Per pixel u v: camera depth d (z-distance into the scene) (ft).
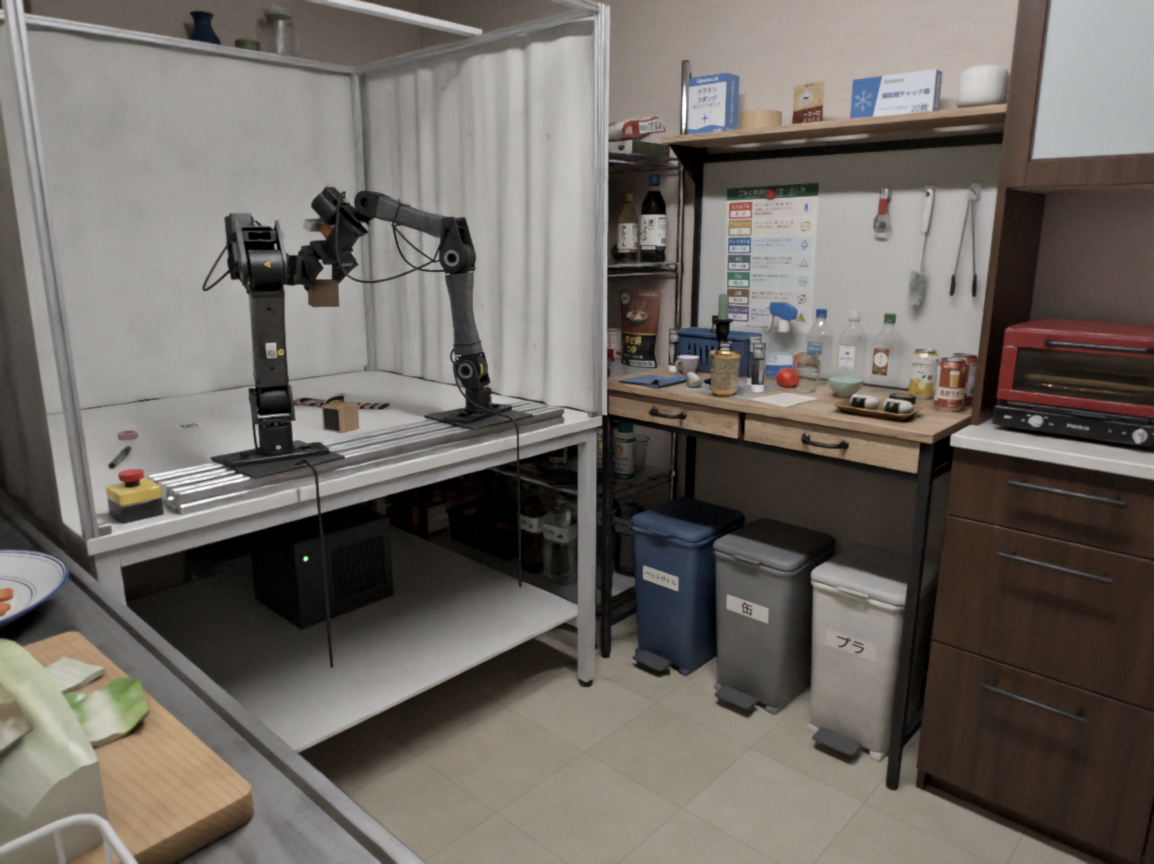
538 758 6.614
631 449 8.501
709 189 8.046
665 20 8.138
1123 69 4.825
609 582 8.001
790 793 6.194
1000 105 5.631
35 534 3.882
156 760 2.105
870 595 6.299
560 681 7.758
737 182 7.821
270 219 8.364
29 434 4.406
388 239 8.977
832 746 6.570
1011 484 5.206
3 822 1.683
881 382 7.189
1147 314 5.786
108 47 7.073
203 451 5.928
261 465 5.029
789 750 6.714
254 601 7.750
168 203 7.608
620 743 6.810
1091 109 4.970
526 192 7.358
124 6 8.138
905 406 5.948
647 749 6.730
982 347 5.621
